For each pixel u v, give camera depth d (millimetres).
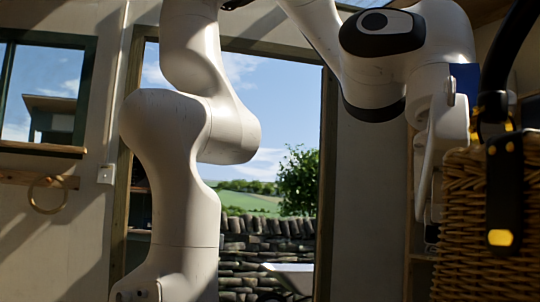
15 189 1982
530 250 208
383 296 2423
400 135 2577
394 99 603
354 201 2444
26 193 1995
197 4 774
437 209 420
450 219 274
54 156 2050
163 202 681
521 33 295
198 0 779
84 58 2144
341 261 2381
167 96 674
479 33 2536
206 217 687
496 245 226
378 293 2417
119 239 2085
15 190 1982
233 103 749
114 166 2121
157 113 653
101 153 2118
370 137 2520
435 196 423
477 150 253
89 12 2181
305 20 698
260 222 5049
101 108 2143
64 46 2165
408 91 520
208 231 688
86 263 2032
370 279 2414
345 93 636
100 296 2029
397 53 522
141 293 653
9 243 1942
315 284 2358
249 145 761
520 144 217
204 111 704
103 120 2139
